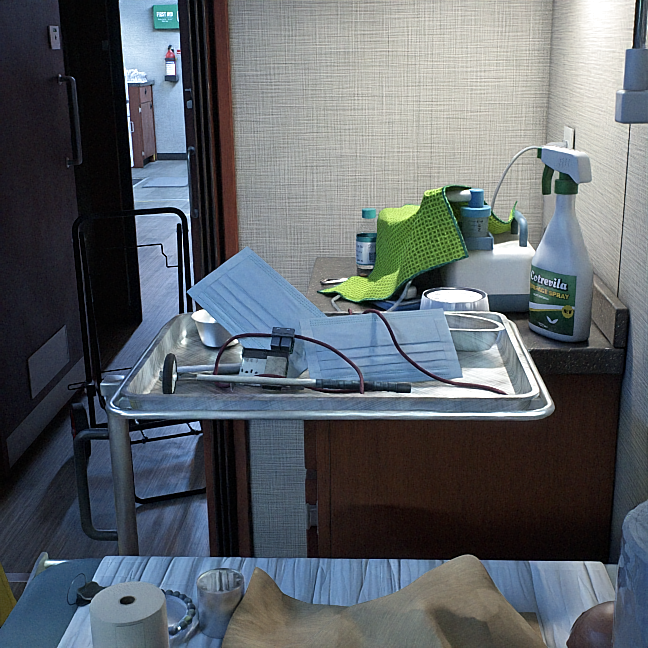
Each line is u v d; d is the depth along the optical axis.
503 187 2.011
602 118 1.484
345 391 1.057
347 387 1.039
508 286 1.487
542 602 0.875
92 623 0.741
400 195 2.028
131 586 0.774
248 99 1.986
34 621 0.867
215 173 2.032
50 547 2.584
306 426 1.430
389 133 1.991
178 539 2.614
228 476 2.210
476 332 1.157
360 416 0.968
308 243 2.068
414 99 1.969
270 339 1.103
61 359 3.488
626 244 1.342
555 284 1.353
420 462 1.416
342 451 1.417
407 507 1.438
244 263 1.159
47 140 3.349
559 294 1.351
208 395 0.989
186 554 2.536
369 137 1.996
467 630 0.762
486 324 1.194
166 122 10.922
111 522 2.713
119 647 0.733
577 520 1.430
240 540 2.273
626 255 1.343
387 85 1.963
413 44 1.938
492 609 0.787
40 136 3.279
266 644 0.803
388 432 1.404
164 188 8.916
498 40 1.927
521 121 1.971
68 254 3.575
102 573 0.935
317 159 2.015
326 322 1.111
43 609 0.885
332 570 0.932
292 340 1.091
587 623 0.732
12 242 3.025
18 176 3.077
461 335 1.162
